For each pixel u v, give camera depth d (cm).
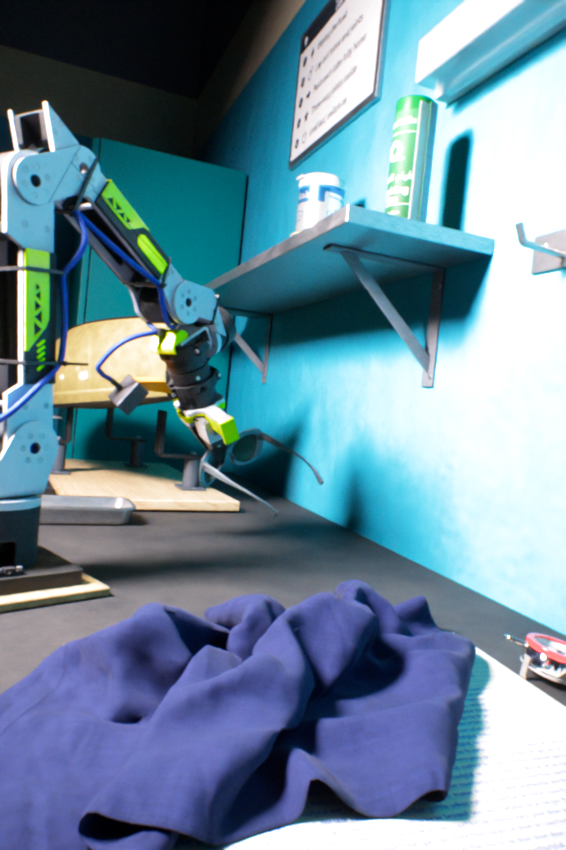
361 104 123.0
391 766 36.9
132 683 41.4
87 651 44.0
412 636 58.1
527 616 73.9
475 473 84.6
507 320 81.2
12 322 67.0
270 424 159.8
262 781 35.5
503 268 82.7
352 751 38.8
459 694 44.6
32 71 254.3
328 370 130.3
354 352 120.1
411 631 61.5
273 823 32.2
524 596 74.6
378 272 102.3
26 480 64.0
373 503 109.0
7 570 60.1
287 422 149.1
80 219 64.5
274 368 160.3
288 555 89.8
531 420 75.8
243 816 32.4
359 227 78.0
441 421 92.6
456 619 68.7
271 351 163.4
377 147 118.0
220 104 238.0
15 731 38.1
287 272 109.4
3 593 59.3
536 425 75.0
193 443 193.1
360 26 126.2
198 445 193.7
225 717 37.5
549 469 72.6
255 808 33.1
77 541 85.9
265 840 31.2
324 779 33.3
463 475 86.9
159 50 272.1
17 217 60.7
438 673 47.5
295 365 147.3
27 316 62.2
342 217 77.5
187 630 46.9
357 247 87.8
